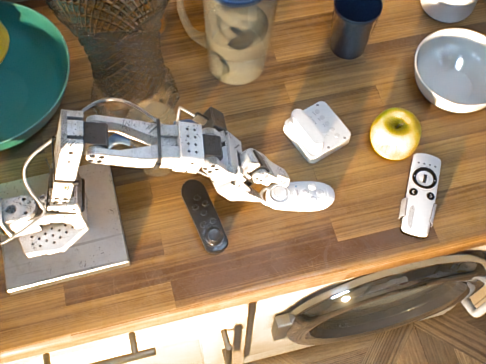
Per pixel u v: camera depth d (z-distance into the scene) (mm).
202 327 1069
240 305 1006
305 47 1093
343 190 978
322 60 1082
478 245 974
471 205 973
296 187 953
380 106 1046
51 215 862
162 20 1069
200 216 918
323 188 954
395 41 1105
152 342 1073
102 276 907
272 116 1031
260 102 1042
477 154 1012
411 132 948
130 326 885
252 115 1031
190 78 1058
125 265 909
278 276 915
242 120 1026
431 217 941
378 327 1520
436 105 1015
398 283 1174
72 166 726
